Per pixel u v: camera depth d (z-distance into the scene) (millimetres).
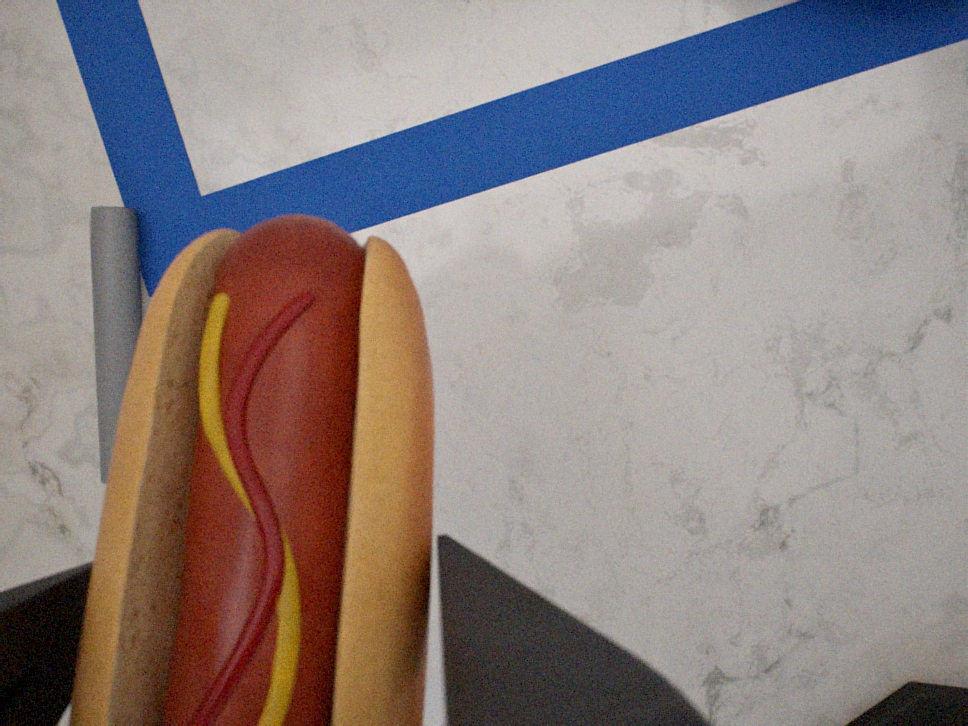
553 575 263
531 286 253
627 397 255
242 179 256
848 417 251
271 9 249
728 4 240
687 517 258
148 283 261
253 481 100
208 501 103
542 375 256
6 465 272
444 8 245
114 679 97
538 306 254
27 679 101
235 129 254
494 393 258
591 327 253
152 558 104
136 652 101
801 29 239
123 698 98
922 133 240
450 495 262
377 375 105
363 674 98
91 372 266
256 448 101
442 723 272
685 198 247
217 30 251
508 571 264
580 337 254
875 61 238
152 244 260
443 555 105
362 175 253
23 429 270
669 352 252
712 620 261
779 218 245
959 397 248
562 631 74
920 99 239
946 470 250
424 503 109
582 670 65
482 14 245
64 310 265
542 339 255
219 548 100
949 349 246
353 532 100
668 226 248
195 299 112
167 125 255
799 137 242
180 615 103
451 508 263
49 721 104
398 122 250
